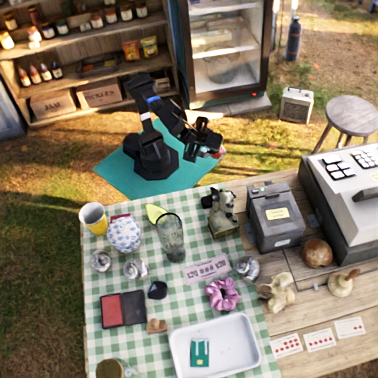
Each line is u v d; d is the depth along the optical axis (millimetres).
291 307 1044
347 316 1005
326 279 1084
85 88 2696
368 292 1041
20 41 2378
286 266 1126
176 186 1487
